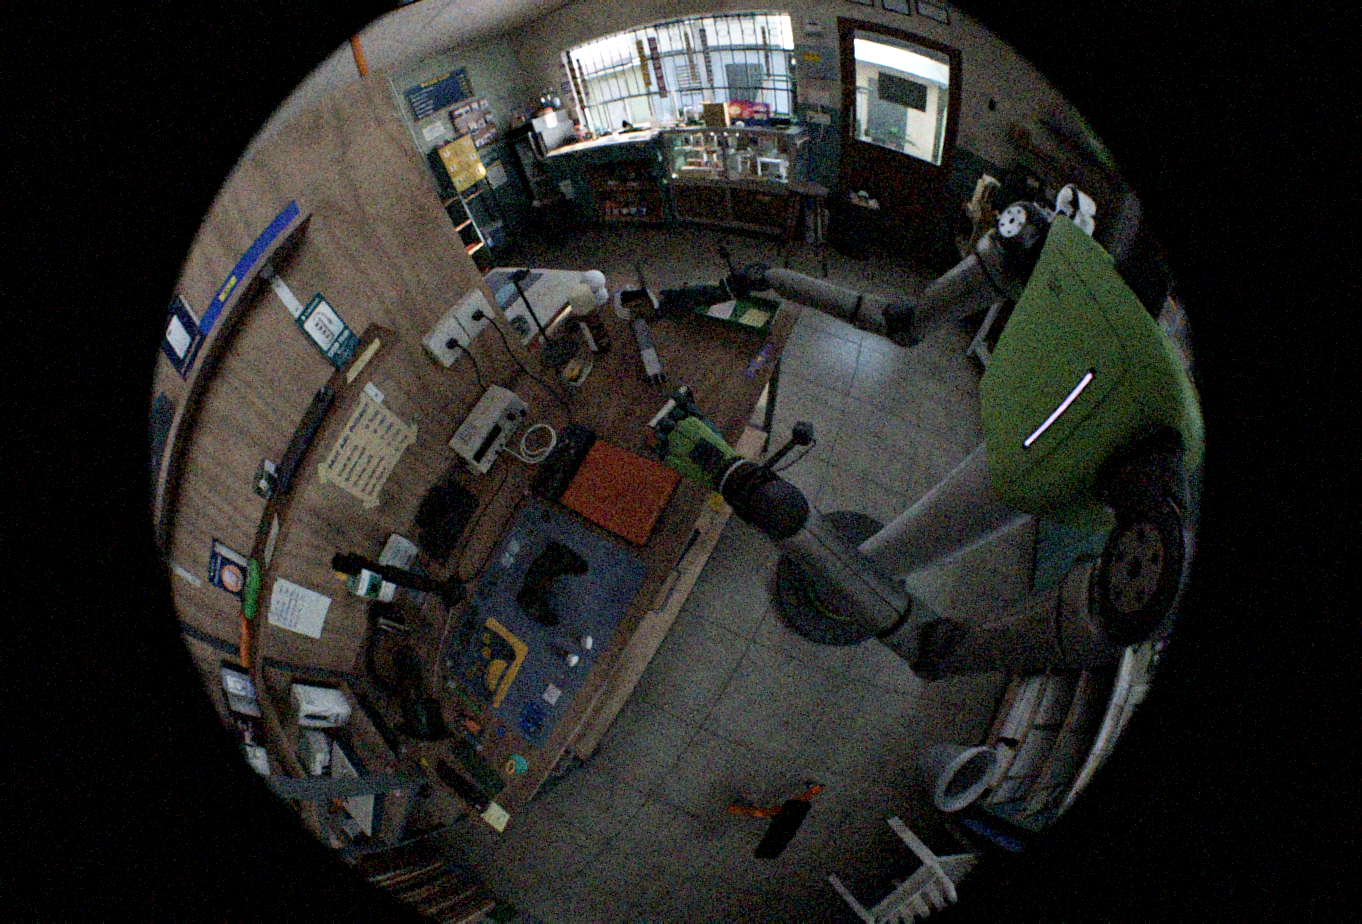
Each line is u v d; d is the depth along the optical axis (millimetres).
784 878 503
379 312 461
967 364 1561
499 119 1877
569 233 2757
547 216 2472
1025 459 219
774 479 428
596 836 735
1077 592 104
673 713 1038
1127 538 62
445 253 538
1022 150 612
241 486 229
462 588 611
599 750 963
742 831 714
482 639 531
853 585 358
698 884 544
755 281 662
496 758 424
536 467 730
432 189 419
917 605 337
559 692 492
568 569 601
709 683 1082
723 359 797
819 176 1948
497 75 1426
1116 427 88
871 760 786
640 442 721
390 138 254
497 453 745
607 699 952
